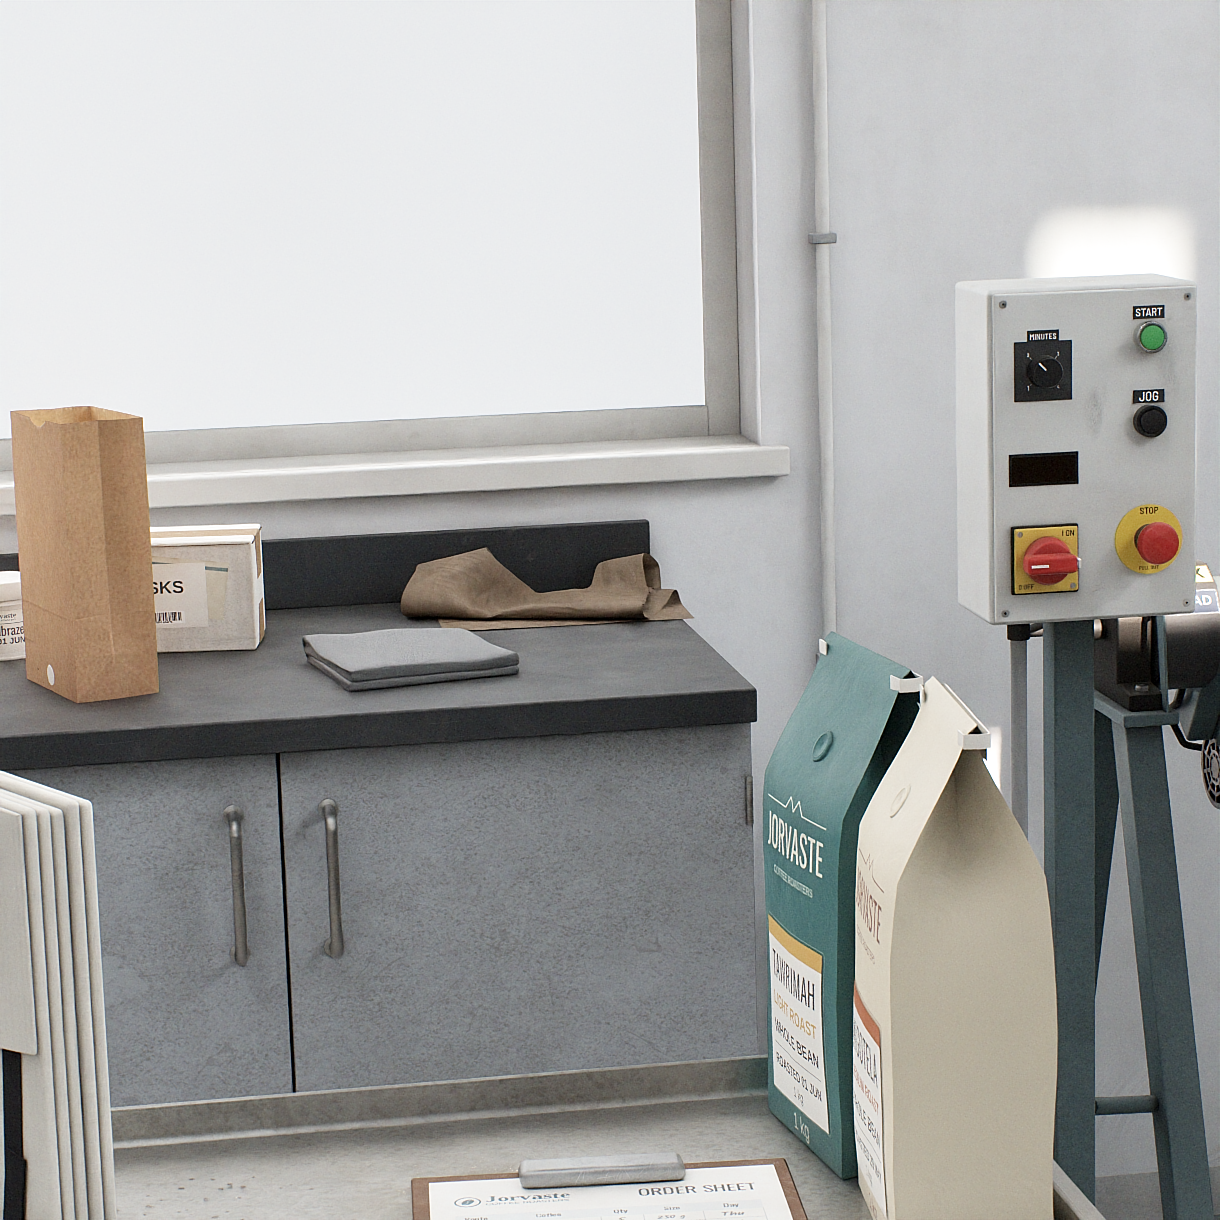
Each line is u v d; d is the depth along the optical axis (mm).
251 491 3625
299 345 3767
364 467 3652
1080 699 3007
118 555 3168
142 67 3682
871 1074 1793
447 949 3159
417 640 3317
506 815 3146
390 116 3738
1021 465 2888
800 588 3774
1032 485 2893
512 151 3769
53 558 3175
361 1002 3154
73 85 3673
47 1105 1795
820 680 1984
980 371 2899
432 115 3746
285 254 3746
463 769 3130
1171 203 3768
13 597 3387
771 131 3674
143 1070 3129
